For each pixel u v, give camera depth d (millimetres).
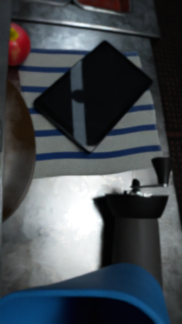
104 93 470
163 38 1860
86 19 538
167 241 437
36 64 471
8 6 276
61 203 409
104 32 540
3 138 231
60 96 444
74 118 439
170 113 1657
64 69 484
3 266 360
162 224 444
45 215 397
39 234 386
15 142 372
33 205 396
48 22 514
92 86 468
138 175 460
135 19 578
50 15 516
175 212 458
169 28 1917
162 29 1889
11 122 380
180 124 1657
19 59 423
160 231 439
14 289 355
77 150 442
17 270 364
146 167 468
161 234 438
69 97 448
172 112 1663
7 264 362
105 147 458
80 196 420
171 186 471
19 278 361
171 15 1961
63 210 406
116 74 491
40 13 511
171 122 1636
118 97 476
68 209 409
